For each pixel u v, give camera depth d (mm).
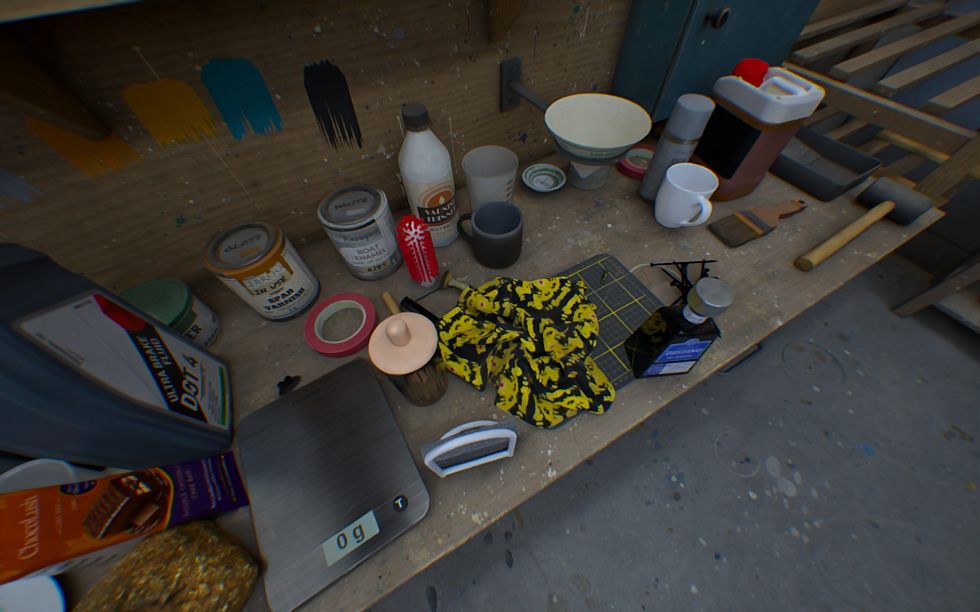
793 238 647
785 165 732
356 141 572
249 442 441
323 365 520
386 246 570
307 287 562
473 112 640
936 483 1174
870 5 1030
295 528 385
